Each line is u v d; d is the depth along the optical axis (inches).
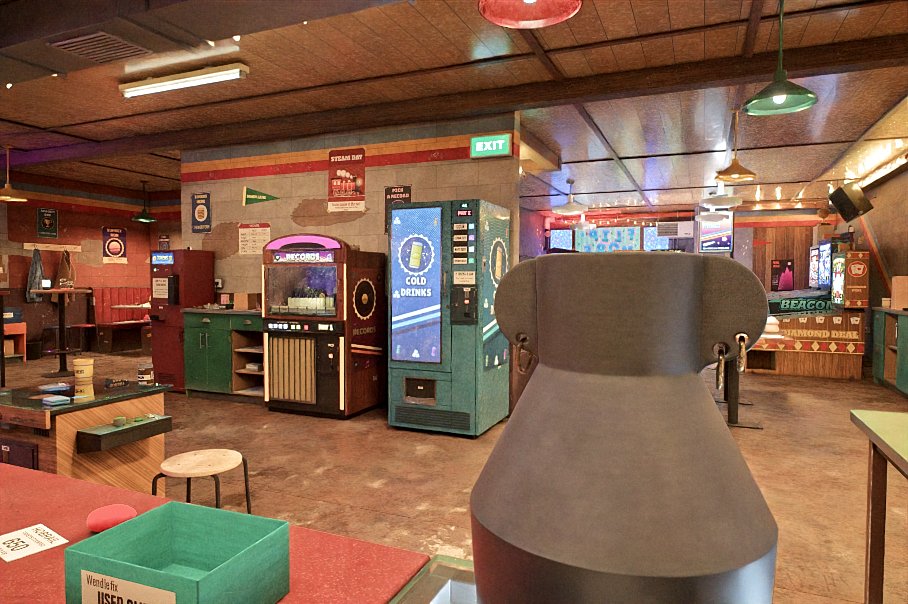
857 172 319.85
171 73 168.70
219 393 221.42
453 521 111.79
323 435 172.34
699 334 12.63
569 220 537.17
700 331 12.64
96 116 214.28
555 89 173.13
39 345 328.07
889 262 306.45
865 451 158.49
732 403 185.99
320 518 112.93
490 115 193.33
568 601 10.90
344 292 187.46
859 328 270.51
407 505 119.56
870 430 68.48
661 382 11.96
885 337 249.52
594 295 12.09
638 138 244.47
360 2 101.97
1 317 244.22
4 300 321.74
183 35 116.21
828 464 147.21
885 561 96.61
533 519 11.57
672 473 11.17
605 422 11.68
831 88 179.56
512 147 190.66
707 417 12.12
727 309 12.48
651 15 130.32
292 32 140.14
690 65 158.21
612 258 11.89
